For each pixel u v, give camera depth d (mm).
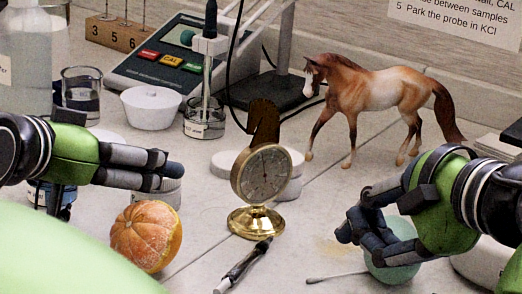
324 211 1014
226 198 1022
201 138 1152
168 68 1283
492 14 1268
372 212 813
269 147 925
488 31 1279
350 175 1104
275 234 948
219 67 1277
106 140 1047
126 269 100
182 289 849
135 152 841
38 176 807
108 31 1445
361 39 1398
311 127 1230
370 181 1094
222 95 1271
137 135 1157
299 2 1438
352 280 889
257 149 918
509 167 668
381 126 1254
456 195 697
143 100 1168
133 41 1417
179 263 890
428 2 1316
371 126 1251
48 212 839
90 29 1470
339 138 1204
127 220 851
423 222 728
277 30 1432
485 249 866
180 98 1188
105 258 100
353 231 807
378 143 1200
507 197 649
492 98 1269
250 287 862
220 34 1136
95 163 816
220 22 1134
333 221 995
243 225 948
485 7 1270
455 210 702
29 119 795
